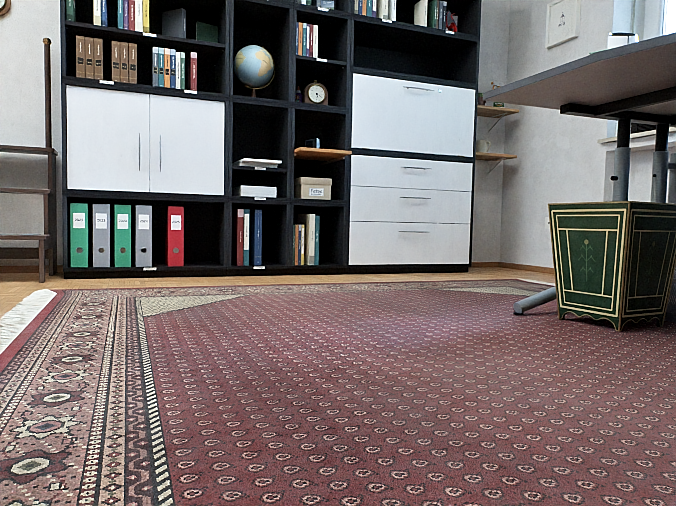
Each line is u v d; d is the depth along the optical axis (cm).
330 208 331.9
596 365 115.0
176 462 64.6
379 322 159.4
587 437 75.3
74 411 81.0
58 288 227.4
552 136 355.0
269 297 207.3
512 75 391.8
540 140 365.2
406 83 321.6
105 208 266.3
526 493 59.0
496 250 403.6
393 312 178.2
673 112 191.7
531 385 99.3
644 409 87.6
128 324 148.4
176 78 275.9
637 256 152.4
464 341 135.8
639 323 168.1
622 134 190.4
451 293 231.9
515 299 217.2
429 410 84.6
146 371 102.9
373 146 316.0
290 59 294.2
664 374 109.3
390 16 321.2
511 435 75.3
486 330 150.9
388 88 317.4
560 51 348.8
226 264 287.9
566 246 166.7
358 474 62.5
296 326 150.5
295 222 340.9
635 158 315.0
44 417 78.4
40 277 244.7
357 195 314.1
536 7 369.3
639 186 312.5
